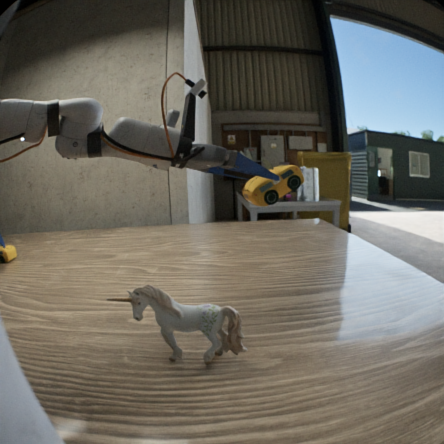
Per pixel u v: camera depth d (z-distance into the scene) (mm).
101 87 1275
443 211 6782
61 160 1352
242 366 316
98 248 907
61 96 1271
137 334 390
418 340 309
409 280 515
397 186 9643
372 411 210
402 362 273
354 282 542
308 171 2368
